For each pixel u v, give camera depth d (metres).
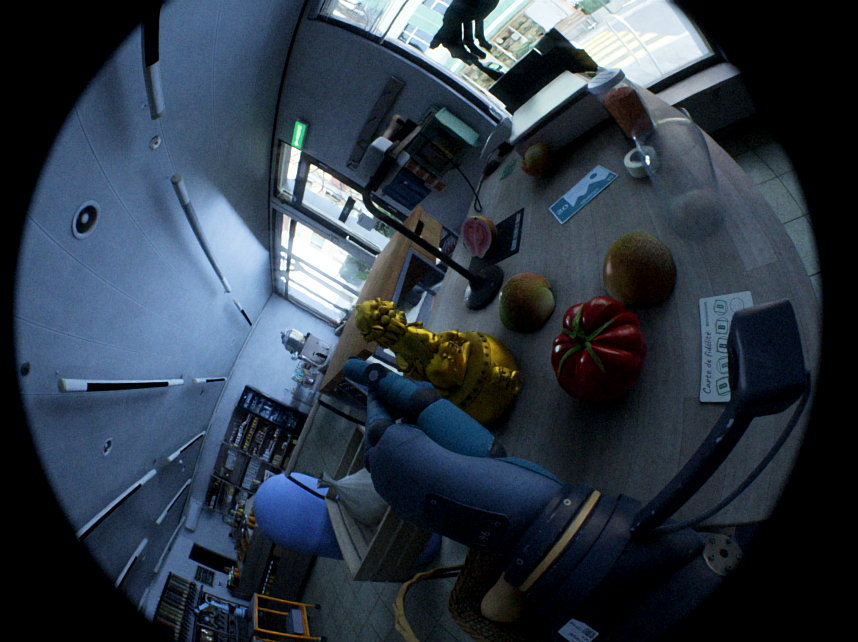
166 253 1.290
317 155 1.977
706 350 0.108
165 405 2.076
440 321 0.543
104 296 0.722
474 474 0.093
